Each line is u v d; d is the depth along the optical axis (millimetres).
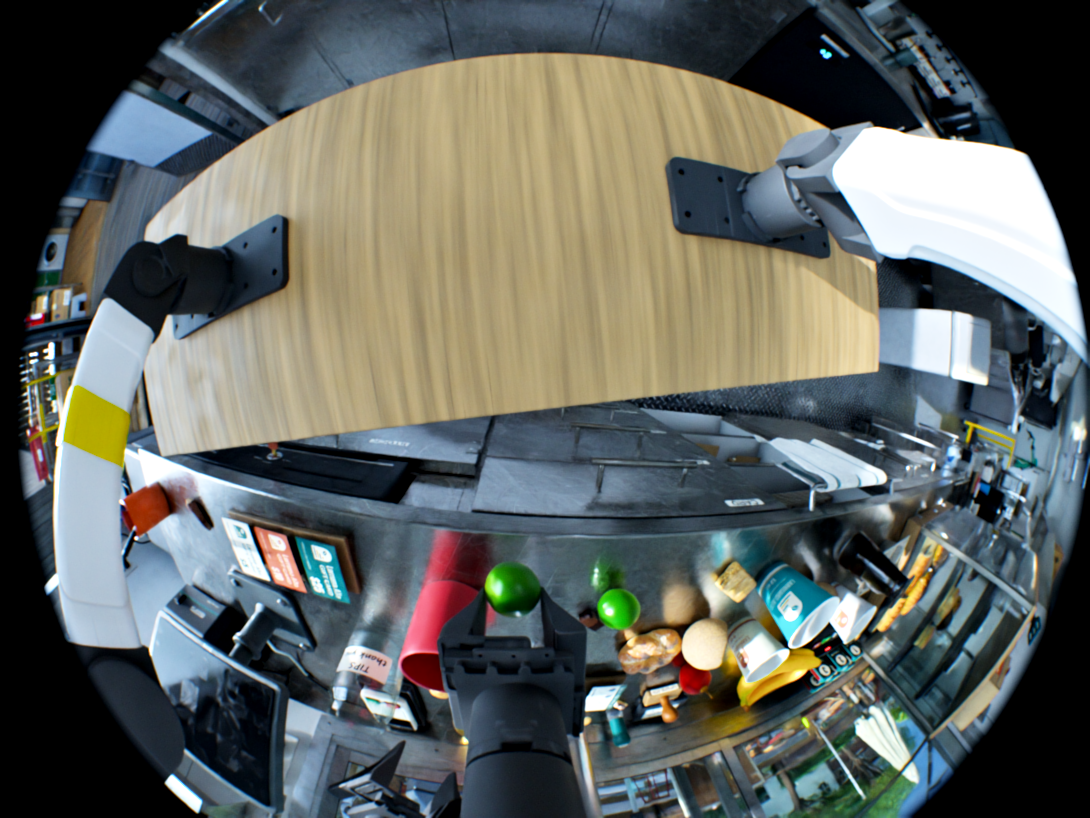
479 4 390
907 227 68
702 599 356
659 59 596
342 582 270
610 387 249
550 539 304
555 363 241
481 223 210
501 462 470
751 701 397
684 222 214
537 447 555
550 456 519
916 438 970
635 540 316
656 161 208
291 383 219
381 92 163
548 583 318
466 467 454
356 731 316
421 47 552
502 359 236
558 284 227
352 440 465
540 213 212
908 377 1456
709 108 194
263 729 119
